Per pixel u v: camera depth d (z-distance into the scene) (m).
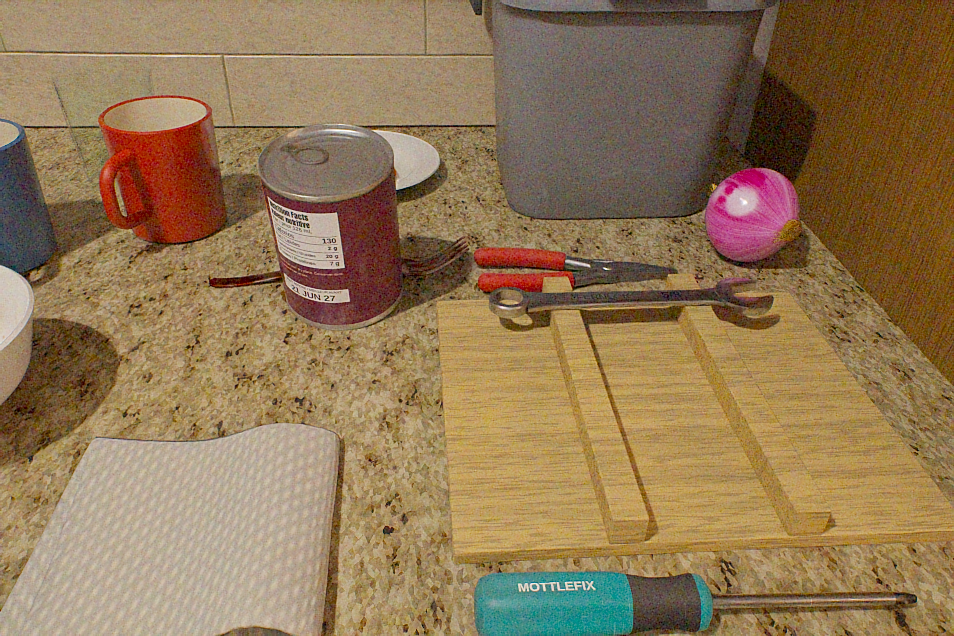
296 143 0.512
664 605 0.343
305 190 0.473
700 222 0.684
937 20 0.578
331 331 0.539
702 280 0.605
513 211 0.694
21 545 0.387
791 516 0.386
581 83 0.605
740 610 0.366
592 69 0.598
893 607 0.370
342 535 0.395
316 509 0.388
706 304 0.526
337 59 0.807
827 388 0.486
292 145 0.508
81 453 0.439
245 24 0.781
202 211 0.626
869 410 0.470
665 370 0.497
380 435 0.455
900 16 0.620
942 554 0.396
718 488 0.416
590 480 0.418
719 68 0.606
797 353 0.515
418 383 0.495
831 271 0.620
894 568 0.388
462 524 0.391
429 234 0.656
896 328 0.558
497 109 0.723
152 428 0.456
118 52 0.788
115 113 0.617
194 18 0.775
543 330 0.530
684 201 0.679
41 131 0.815
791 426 0.457
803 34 0.768
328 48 0.801
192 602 0.345
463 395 0.473
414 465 0.436
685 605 0.344
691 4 0.568
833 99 0.717
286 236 0.493
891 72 0.632
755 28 0.600
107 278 0.588
